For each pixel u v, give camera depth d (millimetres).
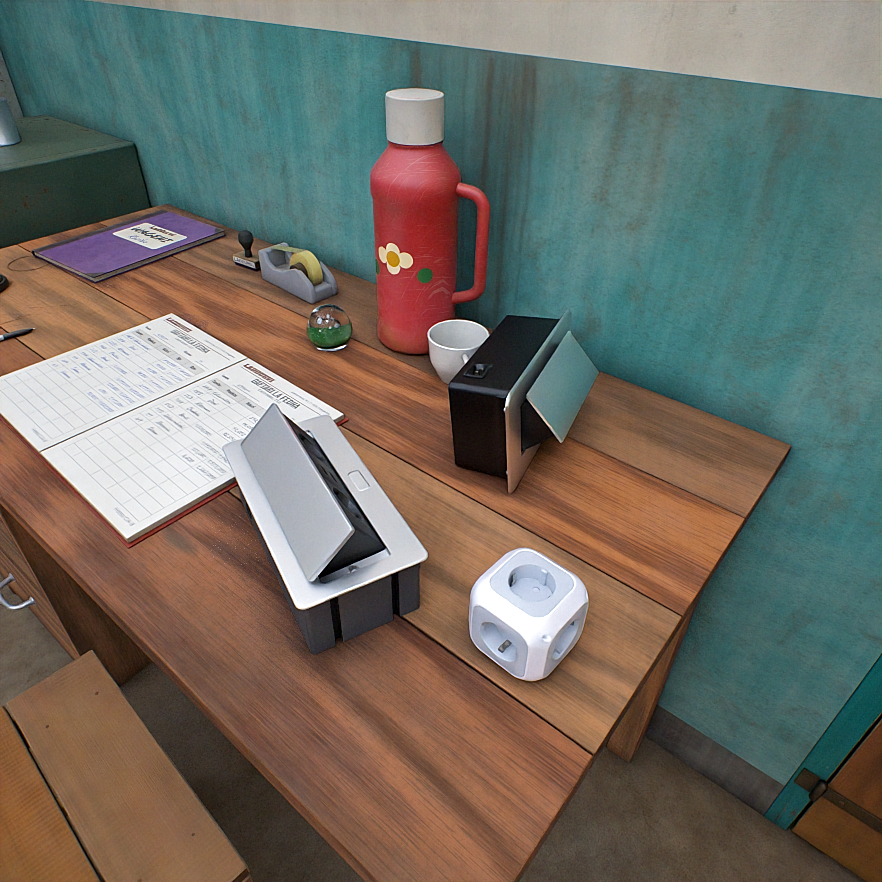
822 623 912
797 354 763
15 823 744
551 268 926
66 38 1466
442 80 897
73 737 825
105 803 763
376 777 488
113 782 782
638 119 755
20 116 1786
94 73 1459
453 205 871
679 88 712
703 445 814
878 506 786
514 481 733
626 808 1189
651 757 1264
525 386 705
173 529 689
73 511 708
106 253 1245
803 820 1118
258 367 930
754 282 756
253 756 504
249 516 690
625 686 550
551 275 931
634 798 1203
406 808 471
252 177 1268
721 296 789
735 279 769
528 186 888
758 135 684
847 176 651
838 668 930
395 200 840
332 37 984
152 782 782
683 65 699
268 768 493
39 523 693
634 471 773
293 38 1034
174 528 690
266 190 1259
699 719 1171
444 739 512
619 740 1238
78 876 703
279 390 884
